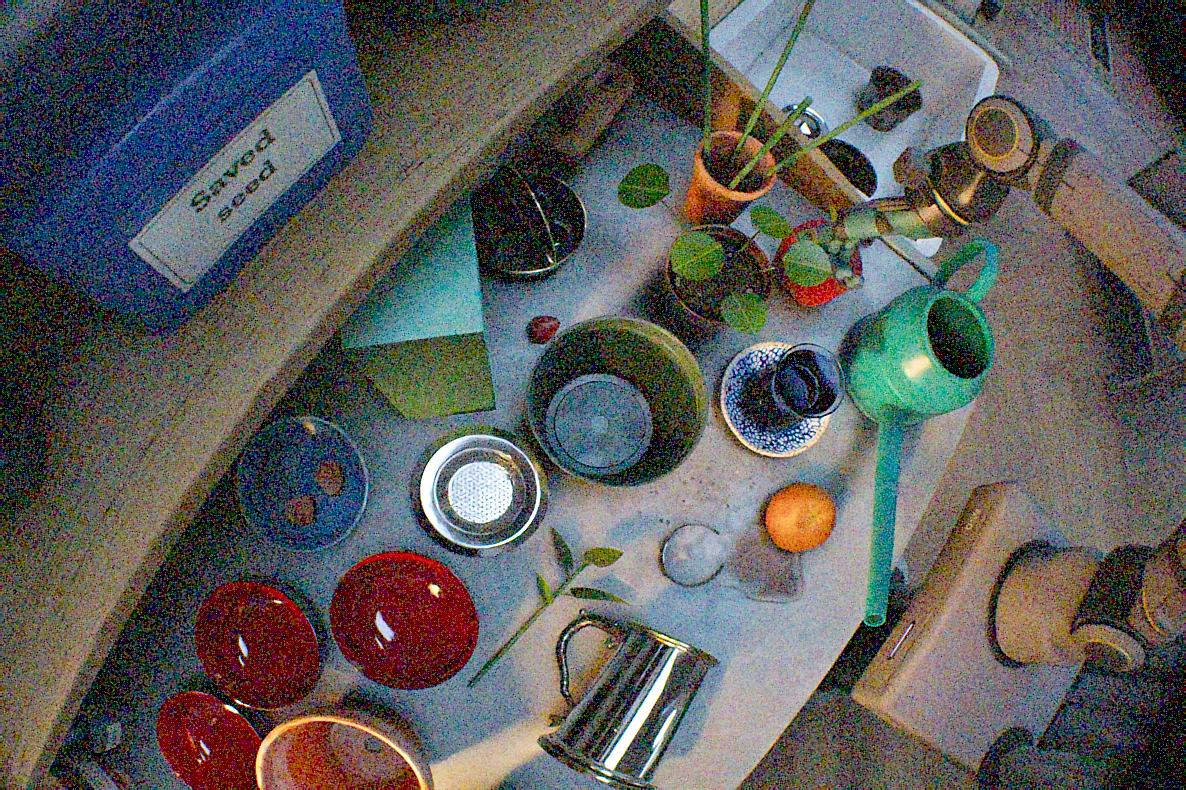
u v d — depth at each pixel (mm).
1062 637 411
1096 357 1634
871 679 536
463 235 355
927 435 586
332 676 506
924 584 580
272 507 533
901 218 425
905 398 513
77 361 217
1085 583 415
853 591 547
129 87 135
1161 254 224
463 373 426
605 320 477
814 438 554
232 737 464
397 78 253
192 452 213
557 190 595
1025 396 1576
